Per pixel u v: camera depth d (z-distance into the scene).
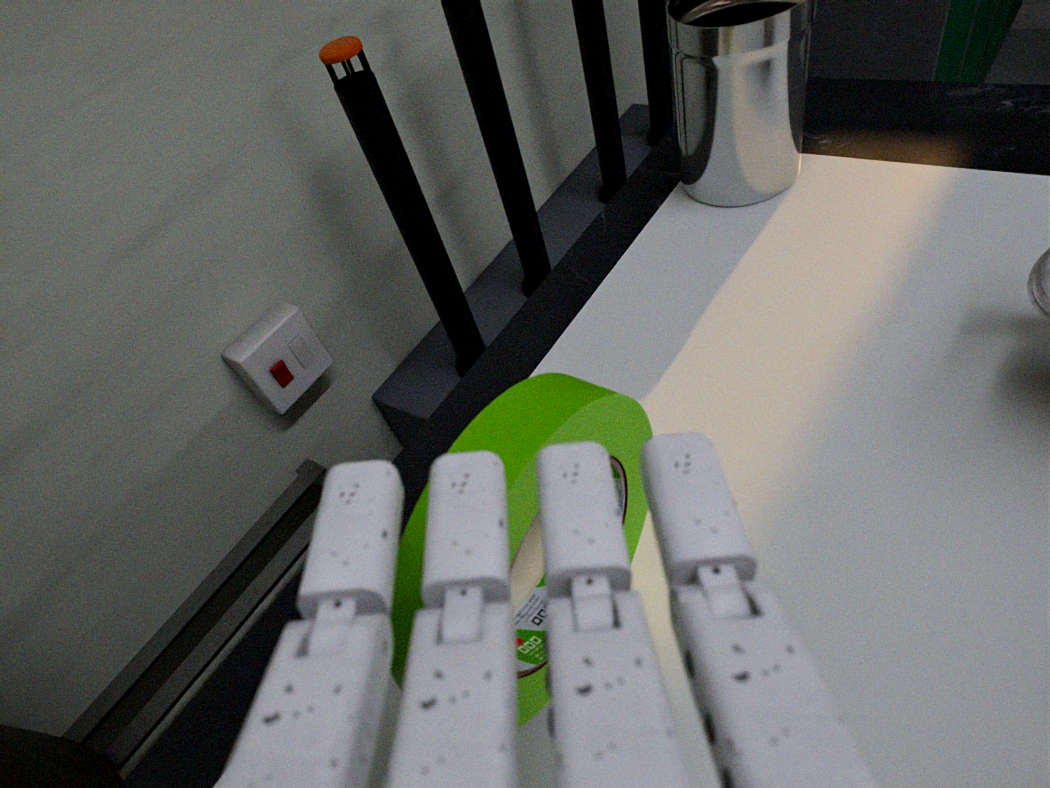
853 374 0.327
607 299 0.404
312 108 0.688
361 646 0.096
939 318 0.336
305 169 0.702
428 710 0.084
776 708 0.080
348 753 0.082
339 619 0.103
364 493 0.119
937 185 0.399
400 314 0.880
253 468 0.759
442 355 0.890
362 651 0.095
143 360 0.622
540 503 0.118
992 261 0.352
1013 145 0.407
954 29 1.052
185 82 0.583
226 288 0.668
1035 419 0.290
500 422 0.196
